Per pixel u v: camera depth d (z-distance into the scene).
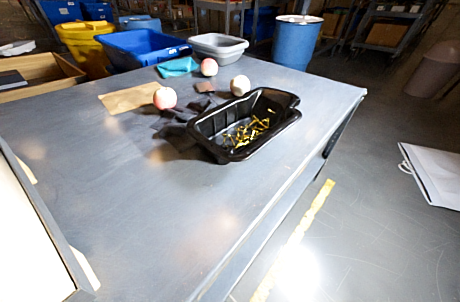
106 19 3.511
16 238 0.178
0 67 1.756
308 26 1.524
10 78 1.671
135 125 0.599
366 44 2.840
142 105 0.685
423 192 1.191
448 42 1.905
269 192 0.425
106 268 0.310
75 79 1.530
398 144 1.523
